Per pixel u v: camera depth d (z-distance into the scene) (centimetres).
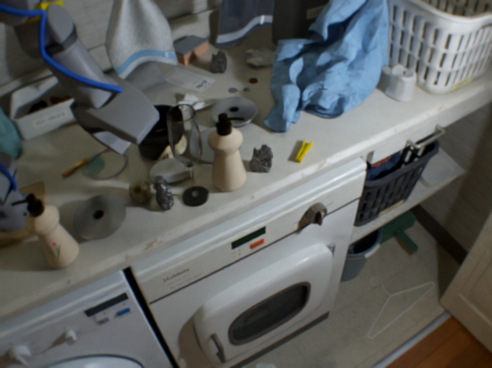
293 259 111.9
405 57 113.9
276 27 127.0
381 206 136.3
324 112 106.6
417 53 108.7
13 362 78.0
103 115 64.3
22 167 100.1
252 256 103.2
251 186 92.5
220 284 103.9
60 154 102.6
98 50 121.3
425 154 136.5
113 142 72.4
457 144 154.8
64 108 106.5
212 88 117.8
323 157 97.6
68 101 105.3
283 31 124.8
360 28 106.8
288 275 111.2
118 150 73.3
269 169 94.7
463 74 110.6
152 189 93.1
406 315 163.4
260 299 111.6
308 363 153.0
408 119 105.9
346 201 109.0
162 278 89.5
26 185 95.7
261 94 114.9
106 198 88.5
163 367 118.5
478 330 148.7
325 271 121.6
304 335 161.0
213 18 134.7
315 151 99.0
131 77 115.5
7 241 82.6
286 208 97.2
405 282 173.8
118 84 67.0
